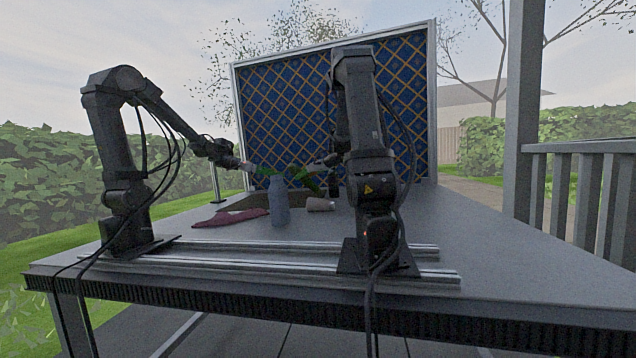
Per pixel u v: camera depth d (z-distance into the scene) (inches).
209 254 18.22
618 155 36.36
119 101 17.45
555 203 32.35
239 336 40.96
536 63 35.79
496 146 192.78
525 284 11.28
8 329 46.94
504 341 9.63
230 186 262.69
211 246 19.17
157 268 16.29
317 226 23.14
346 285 12.43
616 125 175.22
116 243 17.27
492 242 16.25
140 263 16.85
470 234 17.98
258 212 30.39
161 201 201.57
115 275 16.10
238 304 12.90
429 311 10.11
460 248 15.72
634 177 23.02
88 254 18.71
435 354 34.28
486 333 9.65
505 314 9.58
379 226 11.72
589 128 180.65
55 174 128.63
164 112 21.64
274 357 36.04
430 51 40.08
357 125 13.27
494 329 9.58
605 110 177.36
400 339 37.52
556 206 32.21
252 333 41.42
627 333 8.34
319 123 48.68
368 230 11.78
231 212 32.80
